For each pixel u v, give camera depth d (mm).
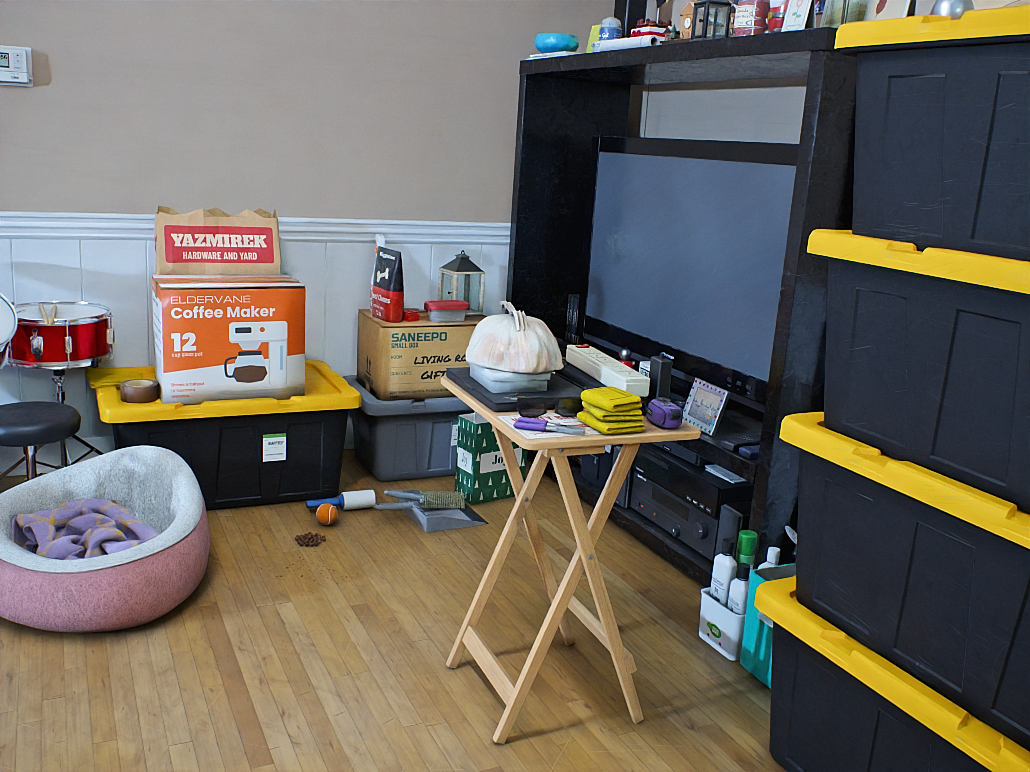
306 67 3224
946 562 1473
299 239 3342
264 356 2885
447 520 2912
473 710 1994
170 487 2518
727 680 2173
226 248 3038
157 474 2573
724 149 2797
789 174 2562
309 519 2925
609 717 2001
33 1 2827
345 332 3510
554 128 3535
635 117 3745
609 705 2045
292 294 2877
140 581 2171
